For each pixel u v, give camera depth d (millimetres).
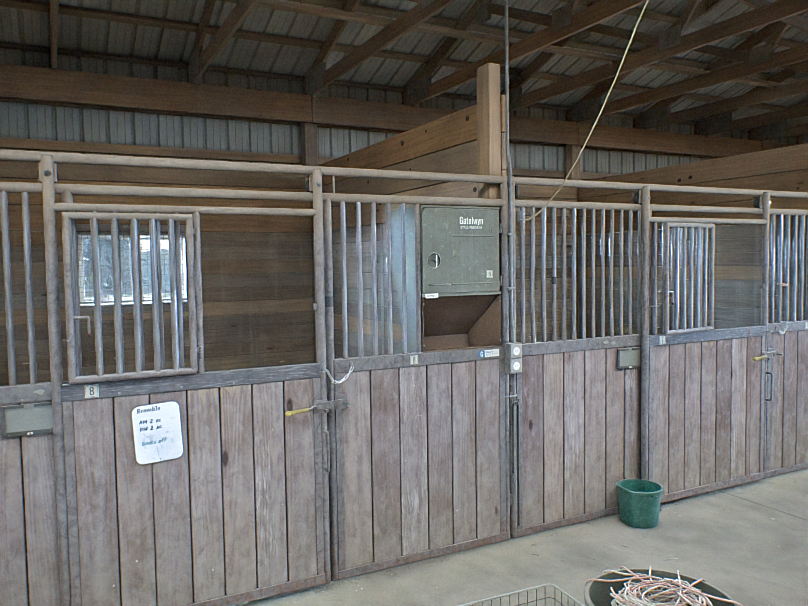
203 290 6897
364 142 7854
